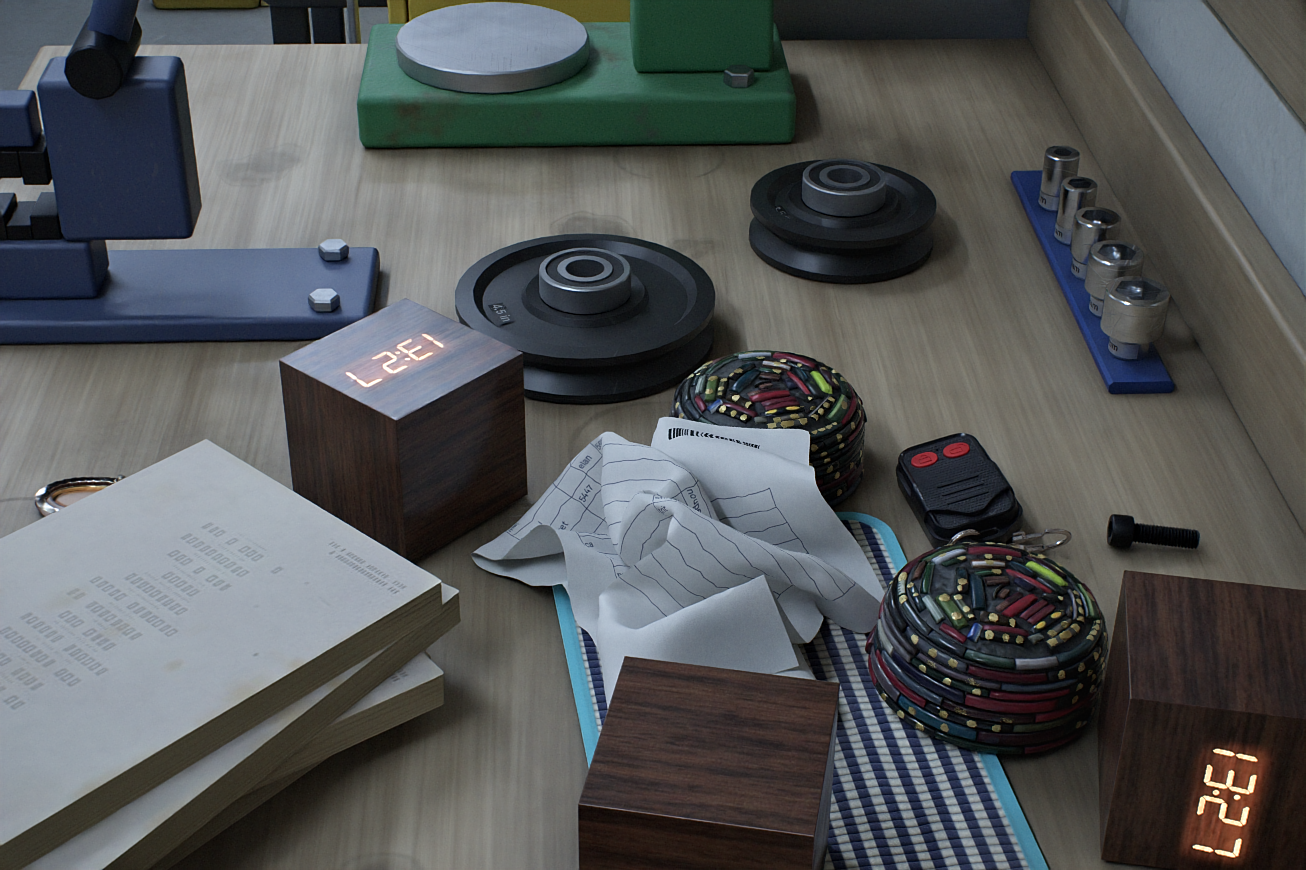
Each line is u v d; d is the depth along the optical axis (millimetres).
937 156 1047
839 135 1068
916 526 762
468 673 685
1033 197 992
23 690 605
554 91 1038
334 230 966
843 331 889
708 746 554
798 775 544
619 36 1104
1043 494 781
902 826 619
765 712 566
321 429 734
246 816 625
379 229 968
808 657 689
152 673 613
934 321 897
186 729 591
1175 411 835
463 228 970
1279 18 812
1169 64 1013
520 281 881
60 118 833
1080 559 745
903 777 638
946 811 625
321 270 906
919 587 660
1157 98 963
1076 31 1074
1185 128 933
